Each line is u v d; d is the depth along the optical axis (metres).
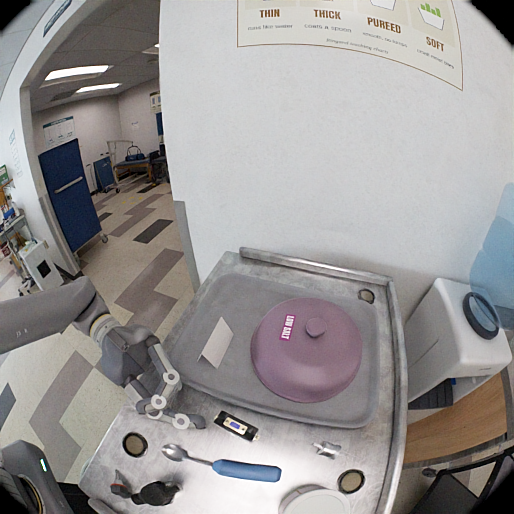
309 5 0.225
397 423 0.237
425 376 0.410
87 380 1.065
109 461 0.191
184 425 0.222
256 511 0.155
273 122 0.476
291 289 0.532
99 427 0.810
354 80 0.336
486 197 0.322
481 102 0.181
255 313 0.493
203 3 0.264
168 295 1.802
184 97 0.488
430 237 0.486
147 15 0.827
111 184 4.419
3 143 1.031
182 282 1.935
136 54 1.743
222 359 0.398
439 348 0.395
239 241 0.750
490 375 0.265
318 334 0.343
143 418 0.283
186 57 0.400
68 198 1.760
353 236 0.592
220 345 0.401
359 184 0.497
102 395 1.006
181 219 0.777
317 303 0.434
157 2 0.659
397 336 0.387
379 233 0.554
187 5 0.269
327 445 0.231
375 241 0.573
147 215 3.107
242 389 0.347
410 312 0.669
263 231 0.693
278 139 0.502
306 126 0.456
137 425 0.269
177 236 2.572
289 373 0.320
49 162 1.358
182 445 0.253
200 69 0.422
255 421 0.299
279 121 0.470
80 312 0.270
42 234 1.663
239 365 0.388
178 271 2.056
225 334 0.421
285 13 0.260
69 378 1.031
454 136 0.295
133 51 1.597
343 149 0.459
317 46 0.307
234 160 0.577
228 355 0.406
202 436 0.271
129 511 0.114
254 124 0.494
